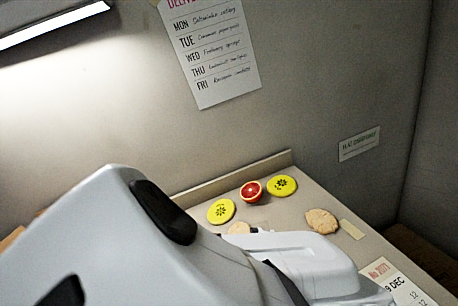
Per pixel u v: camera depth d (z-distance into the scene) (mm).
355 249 303
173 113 459
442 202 691
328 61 500
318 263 97
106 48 372
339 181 716
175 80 429
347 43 491
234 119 505
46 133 408
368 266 271
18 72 350
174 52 405
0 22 280
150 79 416
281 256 113
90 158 455
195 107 466
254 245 127
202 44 410
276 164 579
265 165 571
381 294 85
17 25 288
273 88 495
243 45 431
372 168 734
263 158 582
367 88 568
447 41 503
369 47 511
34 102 378
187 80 434
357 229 332
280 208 446
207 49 416
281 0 411
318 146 616
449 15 474
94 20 348
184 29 390
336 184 719
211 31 403
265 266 61
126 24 363
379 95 590
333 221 357
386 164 747
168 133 477
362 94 572
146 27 374
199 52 415
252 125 525
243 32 419
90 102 405
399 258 268
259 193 467
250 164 571
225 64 439
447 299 208
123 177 52
